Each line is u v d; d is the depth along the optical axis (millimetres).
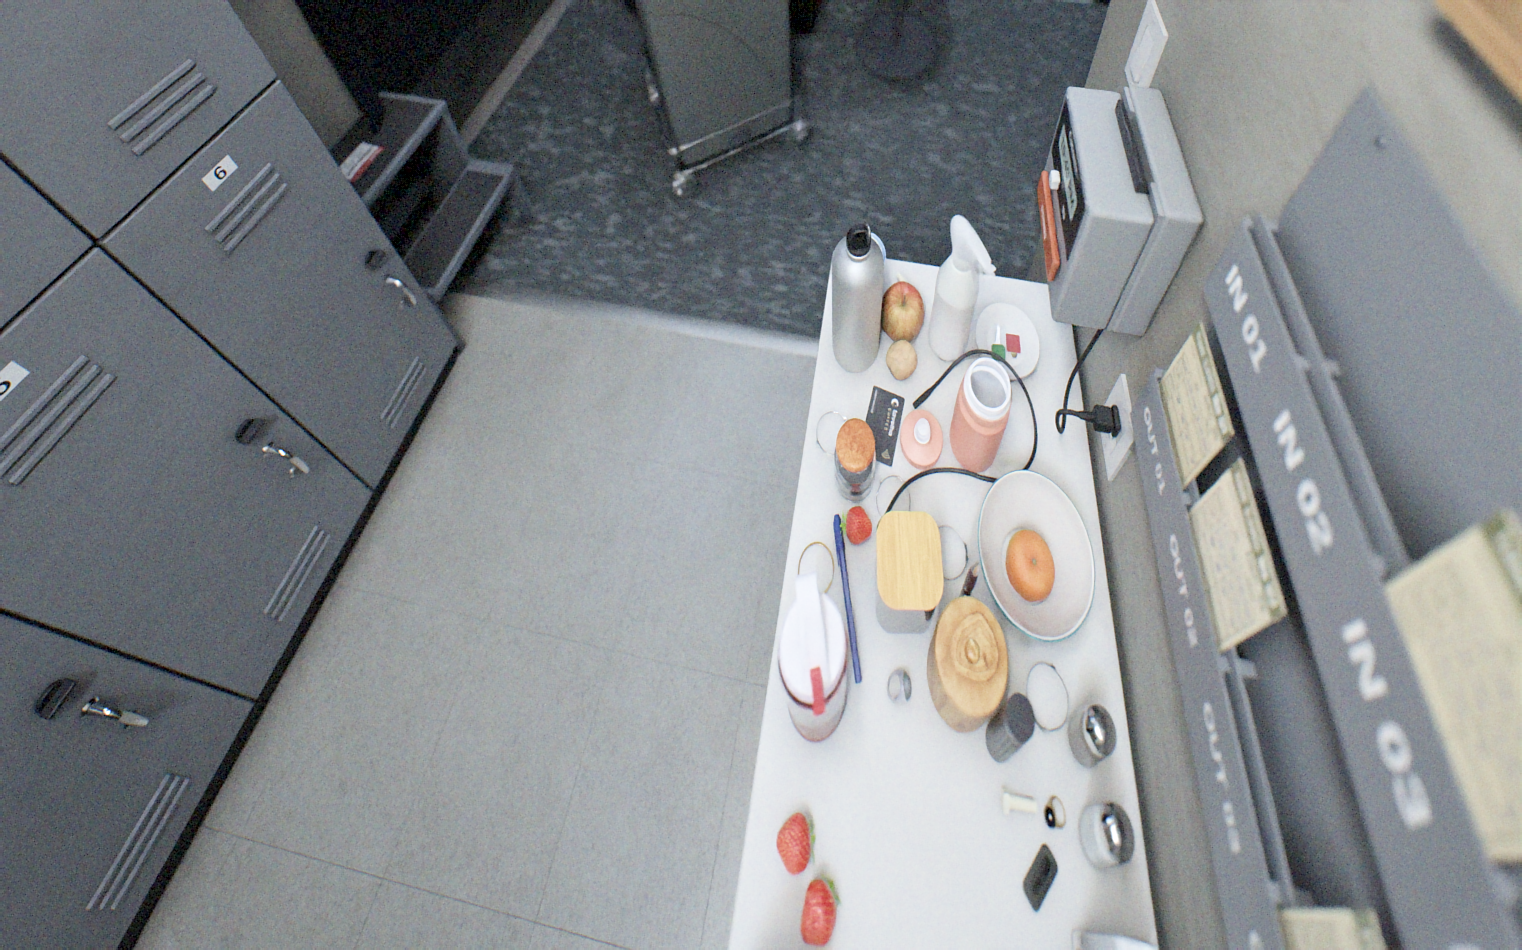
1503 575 277
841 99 2406
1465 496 327
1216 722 488
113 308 892
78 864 903
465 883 1074
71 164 835
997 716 641
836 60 2562
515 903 1060
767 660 1280
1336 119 451
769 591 1358
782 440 1567
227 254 1040
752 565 1390
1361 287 411
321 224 1207
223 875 1075
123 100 885
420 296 1479
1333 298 436
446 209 1763
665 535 1425
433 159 1892
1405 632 327
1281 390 441
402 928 1040
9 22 767
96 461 887
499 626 1310
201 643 1048
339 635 1295
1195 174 656
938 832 639
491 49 2396
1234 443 542
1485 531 287
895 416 916
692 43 1772
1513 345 309
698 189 2099
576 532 1426
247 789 1145
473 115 2313
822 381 950
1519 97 305
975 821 645
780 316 1794
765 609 1337
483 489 1482
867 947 589
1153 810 639
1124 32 905
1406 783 318
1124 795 660
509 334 1743
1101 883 618
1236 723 474
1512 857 267
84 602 886
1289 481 425
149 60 912
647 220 2010
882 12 2790
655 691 1245
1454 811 291
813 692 535
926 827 642
